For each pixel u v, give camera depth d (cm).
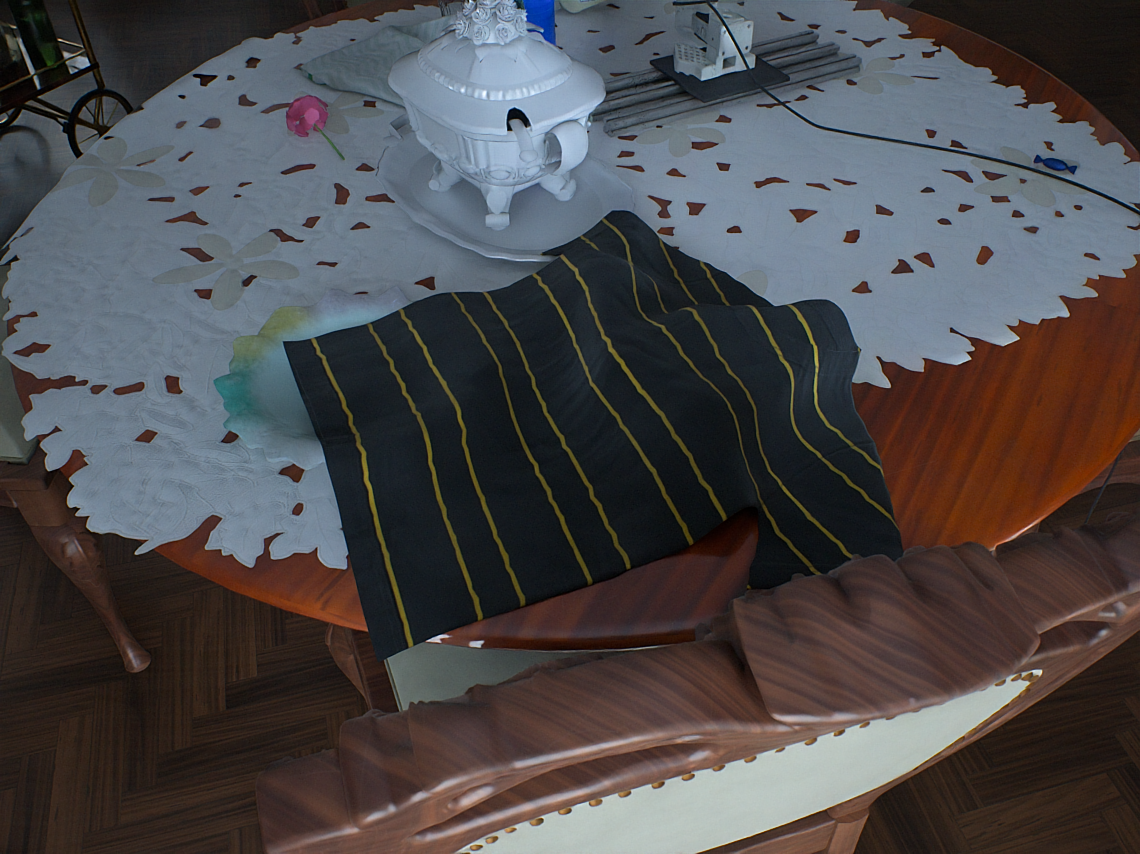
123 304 103.1
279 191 119.0
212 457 86.9
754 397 84.5
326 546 79.6
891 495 83.1
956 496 82.9
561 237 110.3
